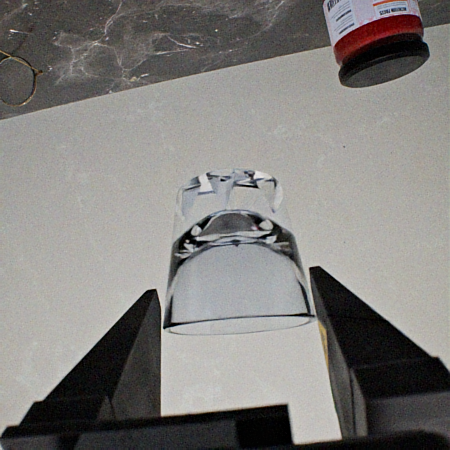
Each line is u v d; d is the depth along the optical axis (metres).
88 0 0.267
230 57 0.412
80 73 0.375
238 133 0.437
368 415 0.101
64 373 0.443
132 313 0.172
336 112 0.433
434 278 0.429
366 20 0.272
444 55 0.429
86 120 0.442
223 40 0.370
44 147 0.444
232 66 0.437
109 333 0.160
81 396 0.126
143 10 0.294
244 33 0.364
